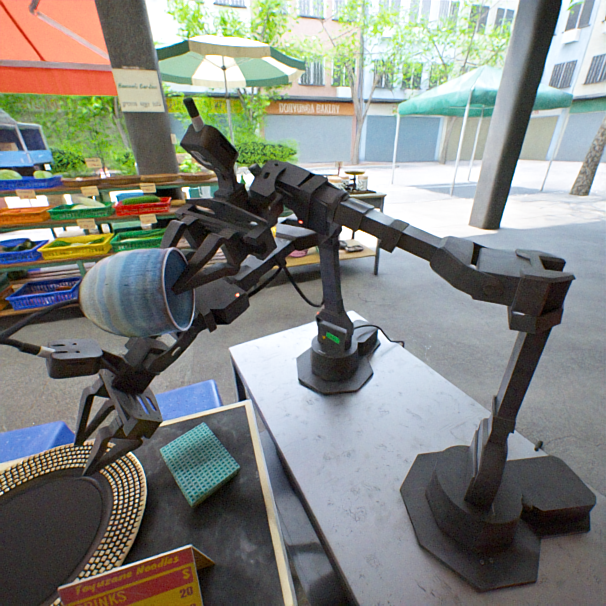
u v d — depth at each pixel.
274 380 0.799
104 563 0.366
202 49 2.956
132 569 0.263
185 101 0.284
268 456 1.043
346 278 2.934
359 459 0.596
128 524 0.404
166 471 0.483
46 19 3.063
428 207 6.051
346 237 4.186
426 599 0.412
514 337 2.025
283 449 0.618
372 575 0.435
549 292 0.303
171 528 0.411
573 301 2.469
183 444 0.501
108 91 4.029
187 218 0.377
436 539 0.466
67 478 0.470
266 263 0.500
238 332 2.124
